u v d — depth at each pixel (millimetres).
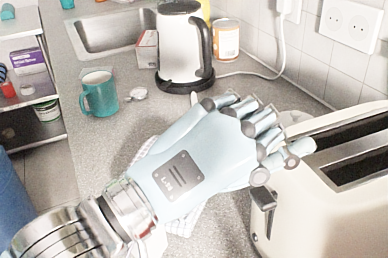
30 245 272
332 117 462
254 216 480
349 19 675
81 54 1210
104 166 703
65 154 2149
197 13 845
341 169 401
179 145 310
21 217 1191
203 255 516
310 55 830
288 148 326
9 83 1925
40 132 2126
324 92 821
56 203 1807
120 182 308
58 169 2034
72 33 1406
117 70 1083
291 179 376
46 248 270
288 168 326
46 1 1896
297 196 365
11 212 1142
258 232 478
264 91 906
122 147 752
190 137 308
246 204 591
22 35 1705
